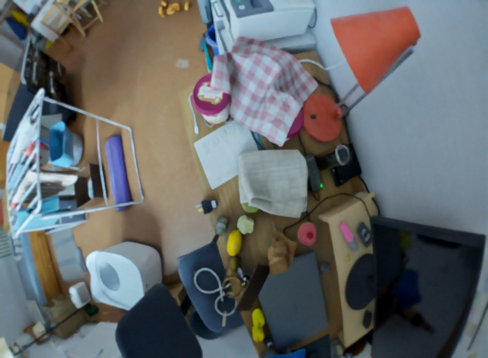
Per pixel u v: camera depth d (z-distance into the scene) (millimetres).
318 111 507
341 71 493
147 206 1259
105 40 1337
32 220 430
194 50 1313
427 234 158
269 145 530
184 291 1145
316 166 498
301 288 484
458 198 157
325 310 480
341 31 168
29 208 371
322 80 540
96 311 1162
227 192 525
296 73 526
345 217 437
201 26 1325
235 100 505
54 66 954
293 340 475
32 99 607
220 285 736
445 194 200
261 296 484
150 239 1249
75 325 980
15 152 347
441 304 101
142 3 1356
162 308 523
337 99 528
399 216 388
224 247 518
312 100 512
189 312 1091
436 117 192
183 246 1247
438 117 186
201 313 742
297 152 494
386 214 454
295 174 491
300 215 522
